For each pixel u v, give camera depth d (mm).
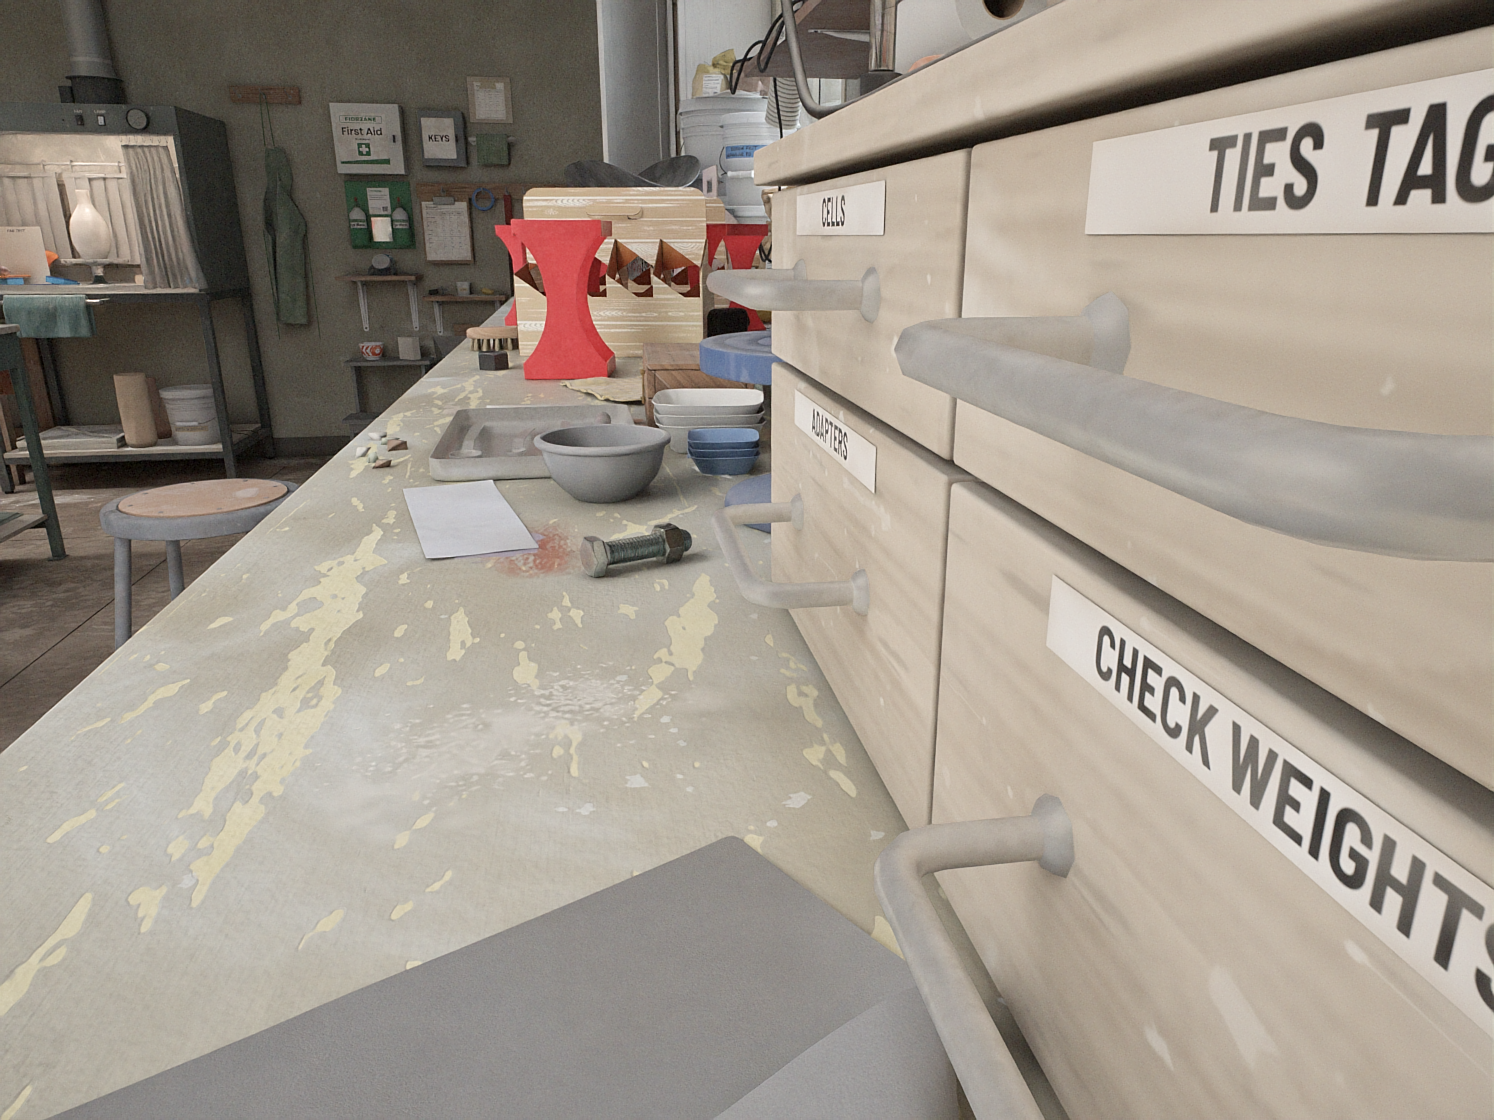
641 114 3467
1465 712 99
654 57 3495
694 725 357
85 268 4618
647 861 280
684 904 260
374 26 4716
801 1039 217
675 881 269
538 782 320
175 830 295
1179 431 78
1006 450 205
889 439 288
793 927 251
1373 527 66
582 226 1157
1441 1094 104
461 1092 204
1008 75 185
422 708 370
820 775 324
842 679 356
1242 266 128
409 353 5007
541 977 234
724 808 306
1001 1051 136
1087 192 167
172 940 249
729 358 558
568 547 561
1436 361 100
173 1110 200
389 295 5078
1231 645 143
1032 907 204
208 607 471
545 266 1171
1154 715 154
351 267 5010
